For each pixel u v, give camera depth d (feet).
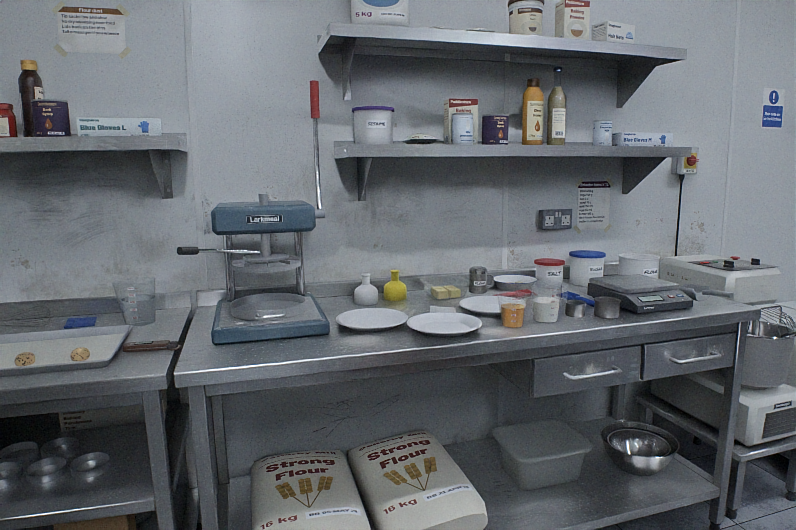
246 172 6.369
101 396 4.240
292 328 5.114
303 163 6.537
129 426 5.772
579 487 6.489
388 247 7.004
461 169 7.115
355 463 6.421
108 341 5.047
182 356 4.658
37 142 4.863
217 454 6.582
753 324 6.961
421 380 7.435
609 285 6.230
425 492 5.733
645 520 6.798
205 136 6.178
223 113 6.194
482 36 5.894
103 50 5.739
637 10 7.481
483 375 7.697
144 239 6.167
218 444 6.566
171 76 5.977
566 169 7.552
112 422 5.775
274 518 5.303
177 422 5.873
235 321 5.169
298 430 7.052
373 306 6.326
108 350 4.787
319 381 4.732
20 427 5.714
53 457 4.963
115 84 5.830
